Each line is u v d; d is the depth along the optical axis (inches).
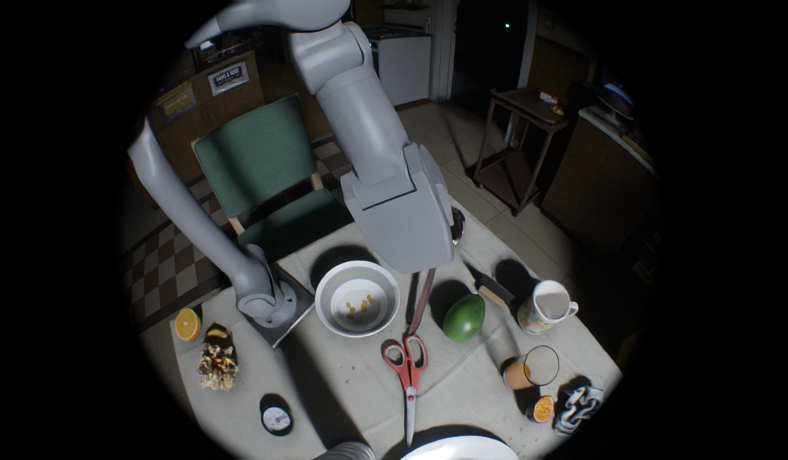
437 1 71.15
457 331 15.79
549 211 59.60
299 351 16.91
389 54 83.07
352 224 24.53
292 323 17.91
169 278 52.12
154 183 7.36
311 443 12.34
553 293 16.91
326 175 75.80
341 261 21.98
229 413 12.85
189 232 10.00
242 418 12.81
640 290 41.58
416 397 14.84
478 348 16.90
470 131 92.45
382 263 21.82
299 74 8.06
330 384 15.43
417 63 92.44
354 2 88.23
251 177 33.67
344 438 12.81
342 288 19.12
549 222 63.03
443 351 16.94
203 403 12.83
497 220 63.65
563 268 53.58
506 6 138.22
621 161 35.12
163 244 59.69
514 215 63.24
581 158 44.51
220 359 13.93
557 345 16.19
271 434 12.38
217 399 13.41
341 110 8.39
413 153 8.70
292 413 13.75
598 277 50.89
